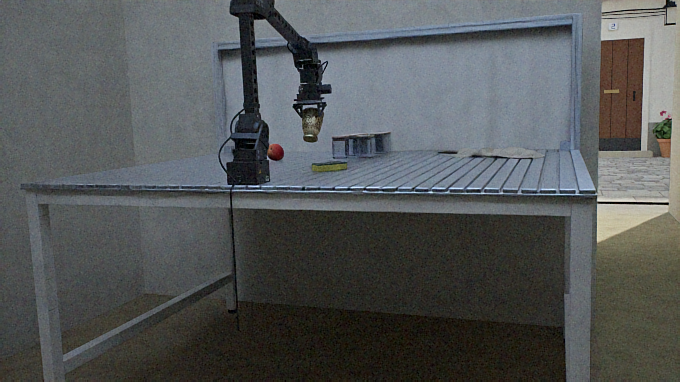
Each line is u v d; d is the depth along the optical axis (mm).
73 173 3163
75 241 3182
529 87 2710
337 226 3250
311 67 2265
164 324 3171
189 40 3394
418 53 2859
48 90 3004
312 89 2224
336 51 2990
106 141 3390
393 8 2998
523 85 2717
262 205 1764
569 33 2627
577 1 2725
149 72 3507
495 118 2785
